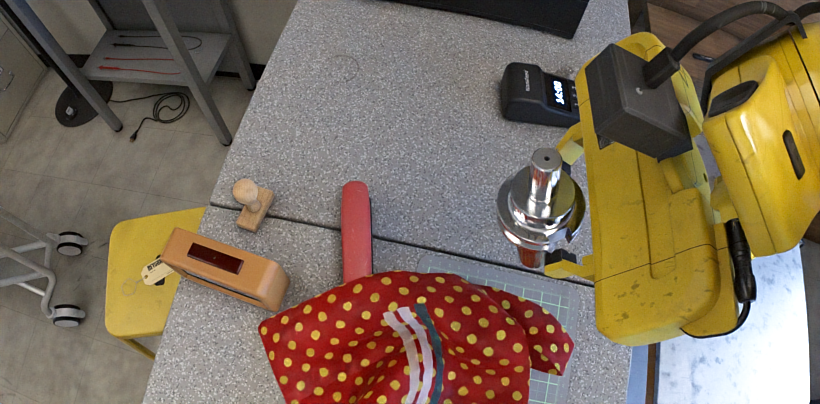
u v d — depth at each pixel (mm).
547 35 711
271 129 663
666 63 169
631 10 1045
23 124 1863
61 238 1555
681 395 684
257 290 506
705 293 194
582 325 568
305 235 612
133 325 891
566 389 542
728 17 141
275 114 671
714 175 803
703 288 196
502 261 595
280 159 647
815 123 141
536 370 551
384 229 611
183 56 1269
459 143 648
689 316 202
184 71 1332
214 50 1490
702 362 698
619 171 253
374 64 694
